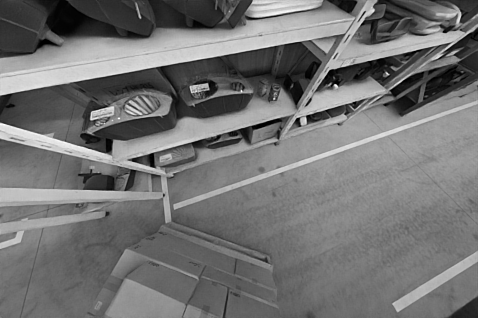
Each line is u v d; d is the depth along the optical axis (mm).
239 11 270
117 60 253
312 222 912
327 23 323
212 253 699
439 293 759
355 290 760
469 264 820
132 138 567
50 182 1010
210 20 271
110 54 247
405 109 1397
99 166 888
